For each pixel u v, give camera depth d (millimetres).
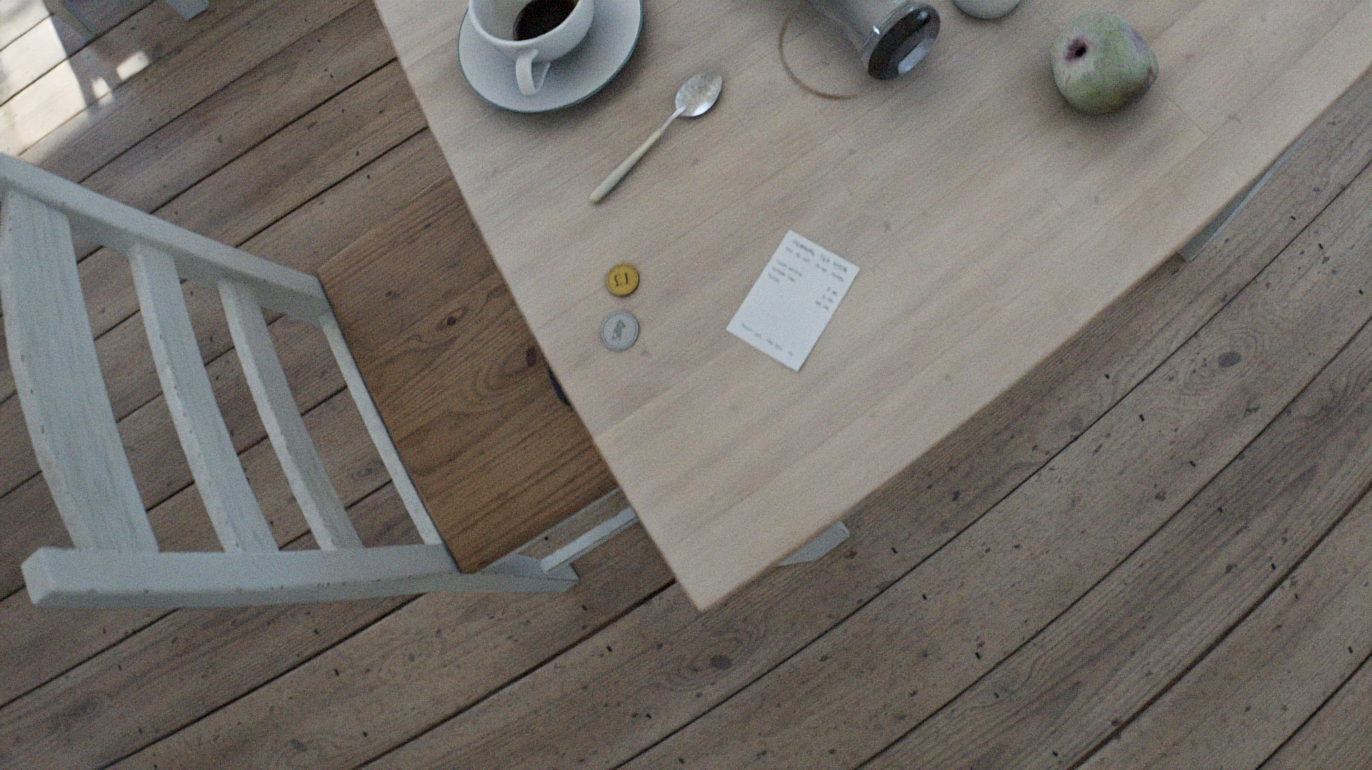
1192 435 1195
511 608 1080
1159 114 663
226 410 1221
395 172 1460
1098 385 1244
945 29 711
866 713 1007
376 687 1003
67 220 578
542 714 999
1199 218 616
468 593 1089
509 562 887
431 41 719
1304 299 1295
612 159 657
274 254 1374
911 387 561
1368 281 1303
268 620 1043
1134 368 1255
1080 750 966
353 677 1008
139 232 655
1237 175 633
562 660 1043
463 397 830
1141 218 619
